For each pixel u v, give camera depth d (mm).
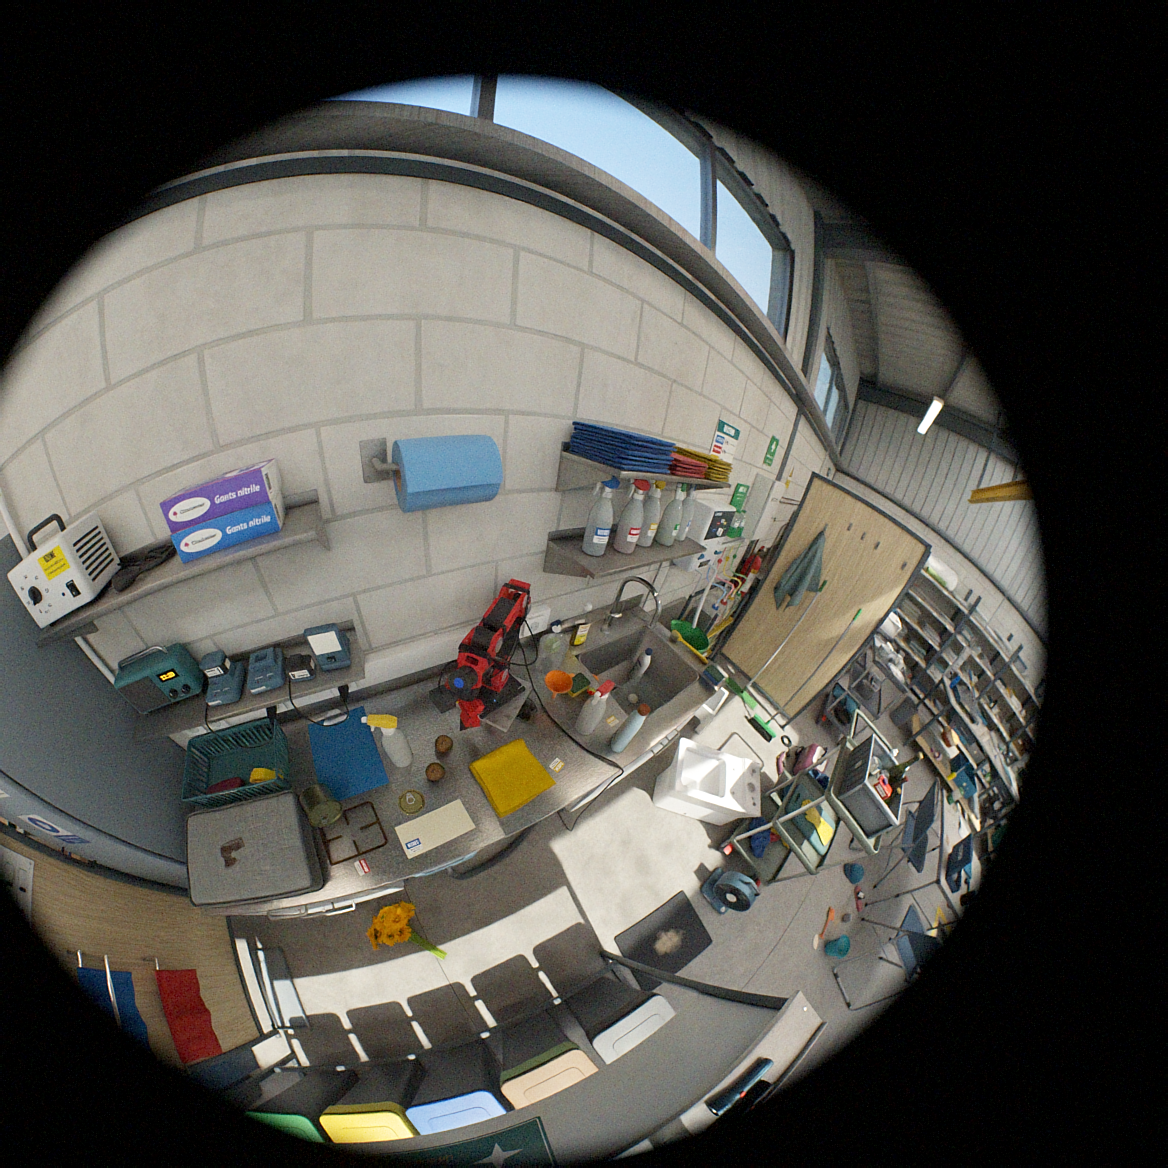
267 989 504
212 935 519
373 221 214
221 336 252
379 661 903
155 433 285
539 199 240
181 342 210
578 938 942
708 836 1288
